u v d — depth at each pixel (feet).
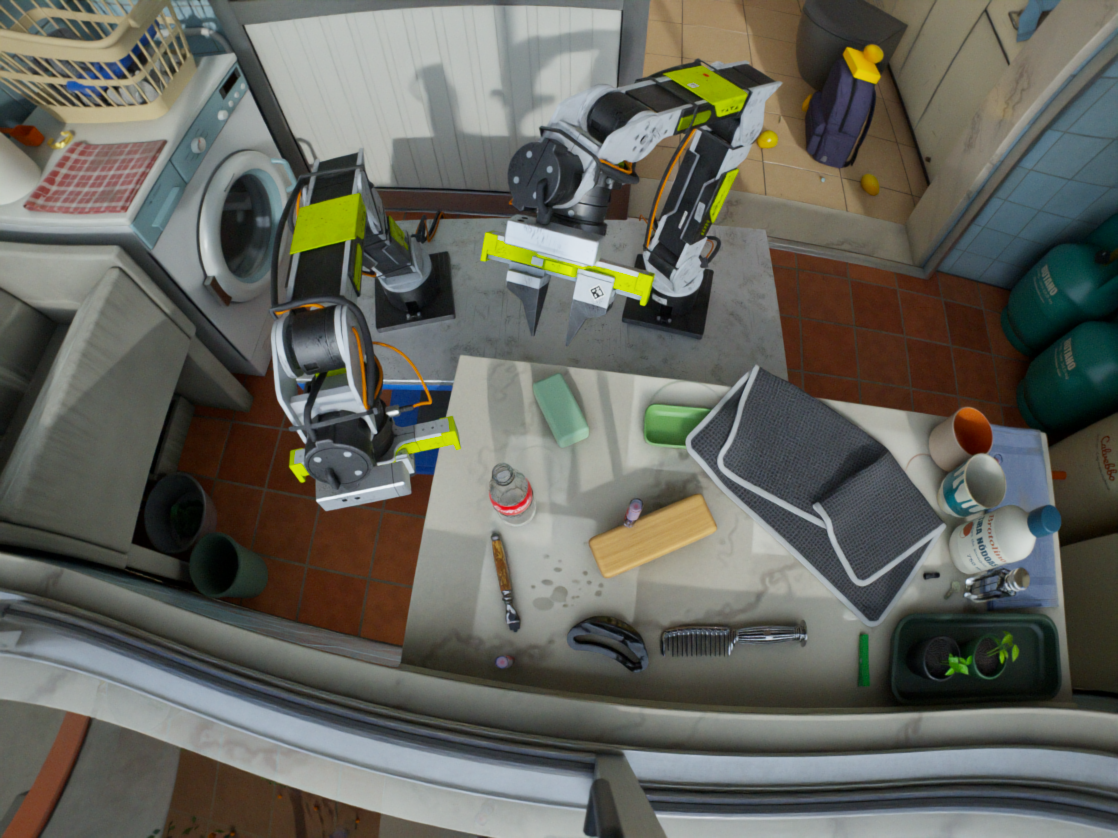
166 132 3.724
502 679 2.365
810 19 6.477
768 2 8.749
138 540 5.317
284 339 1.558
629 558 2.415
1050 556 2.467
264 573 5.158
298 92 5.074
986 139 4.761
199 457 5.667
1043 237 5.468
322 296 1.581
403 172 6.206
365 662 2.111
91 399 3.310
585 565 2.541
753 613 2.458
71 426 3.140
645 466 2.700
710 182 2.506
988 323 6.277
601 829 0.672
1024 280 5.691
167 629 2.113
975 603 2.432
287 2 4.016
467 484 2.670
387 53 4.645
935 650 2.195
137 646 1.933
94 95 3.543
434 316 3.362
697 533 2.452
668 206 2.749
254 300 5.496
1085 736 1.924
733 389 2.820
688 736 2.013
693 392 2.830
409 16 4.250
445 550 2.562
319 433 1.568
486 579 2.518
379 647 4.208
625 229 3.643
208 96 3.936
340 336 1.554
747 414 2.752
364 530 5.418
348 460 1.634
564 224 1.898
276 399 5.906
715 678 2.361
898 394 5.919
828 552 2.537
